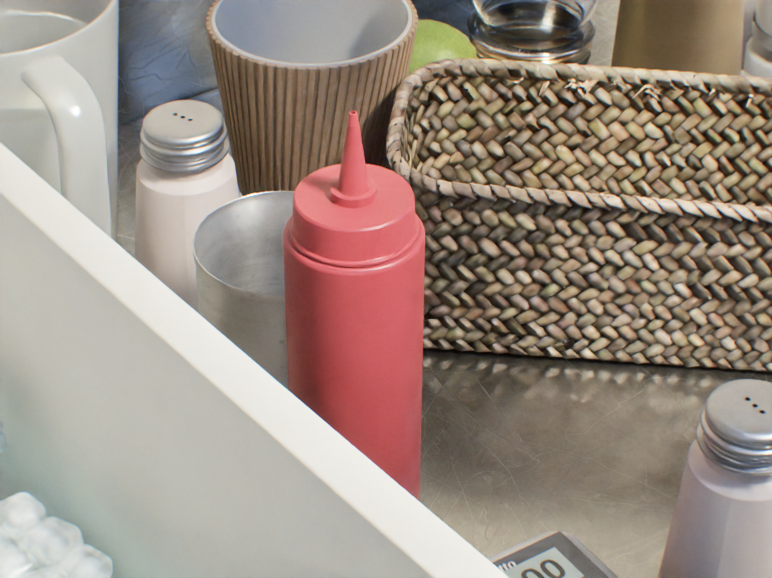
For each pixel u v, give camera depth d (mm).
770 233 876
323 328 744
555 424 901
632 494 863
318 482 616
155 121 899
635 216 879
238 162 1001
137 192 917
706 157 984
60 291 725
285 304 762
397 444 782
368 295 732
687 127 977
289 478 630
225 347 666
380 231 723
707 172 988
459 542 591
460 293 919
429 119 984
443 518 850
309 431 632
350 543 612
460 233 896
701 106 971
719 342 920
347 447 626
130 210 1038
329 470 617
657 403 913
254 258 867
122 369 703
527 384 924
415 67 1071
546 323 924
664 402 914
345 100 951
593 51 1177
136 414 706
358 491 609
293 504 634
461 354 942
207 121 899
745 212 868
